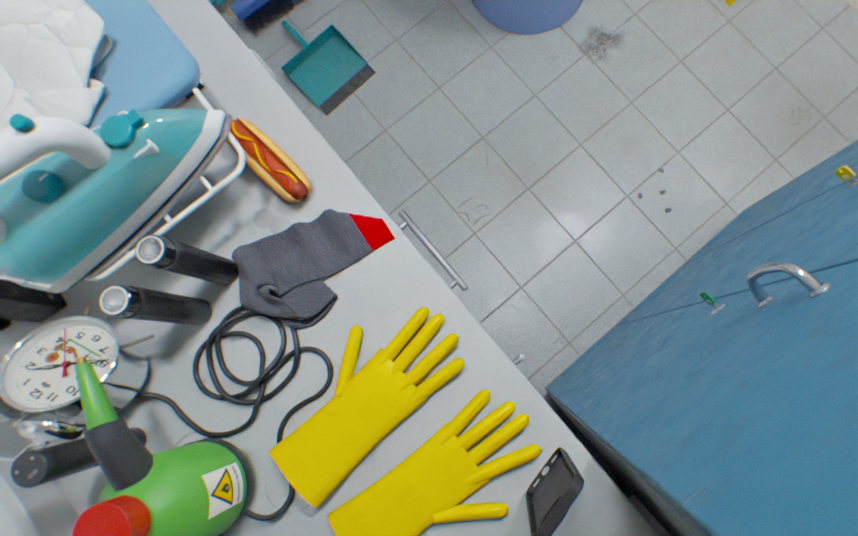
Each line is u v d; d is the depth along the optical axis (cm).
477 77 160.2
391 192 154.5
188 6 64.4
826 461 23.4
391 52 161.2
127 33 52.9
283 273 58.4
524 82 160.1
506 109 158.7
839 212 60.9
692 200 154.9
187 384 57.6
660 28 163.2
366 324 58.7
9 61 49.8
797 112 159.4
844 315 35.3
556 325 149.0
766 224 93.7
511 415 57.4
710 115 159.0
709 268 99.8
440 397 57.6
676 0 164.7
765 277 60.8
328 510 55.8
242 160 52.6
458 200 154.3
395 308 59.0
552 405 145.7
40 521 51.4
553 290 150.5
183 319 54.3
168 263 47.8
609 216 154.0
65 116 50.2
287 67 156.5
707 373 46.6
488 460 56.7
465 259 151.7
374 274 59.6
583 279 151.1
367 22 162.6
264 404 57.3
